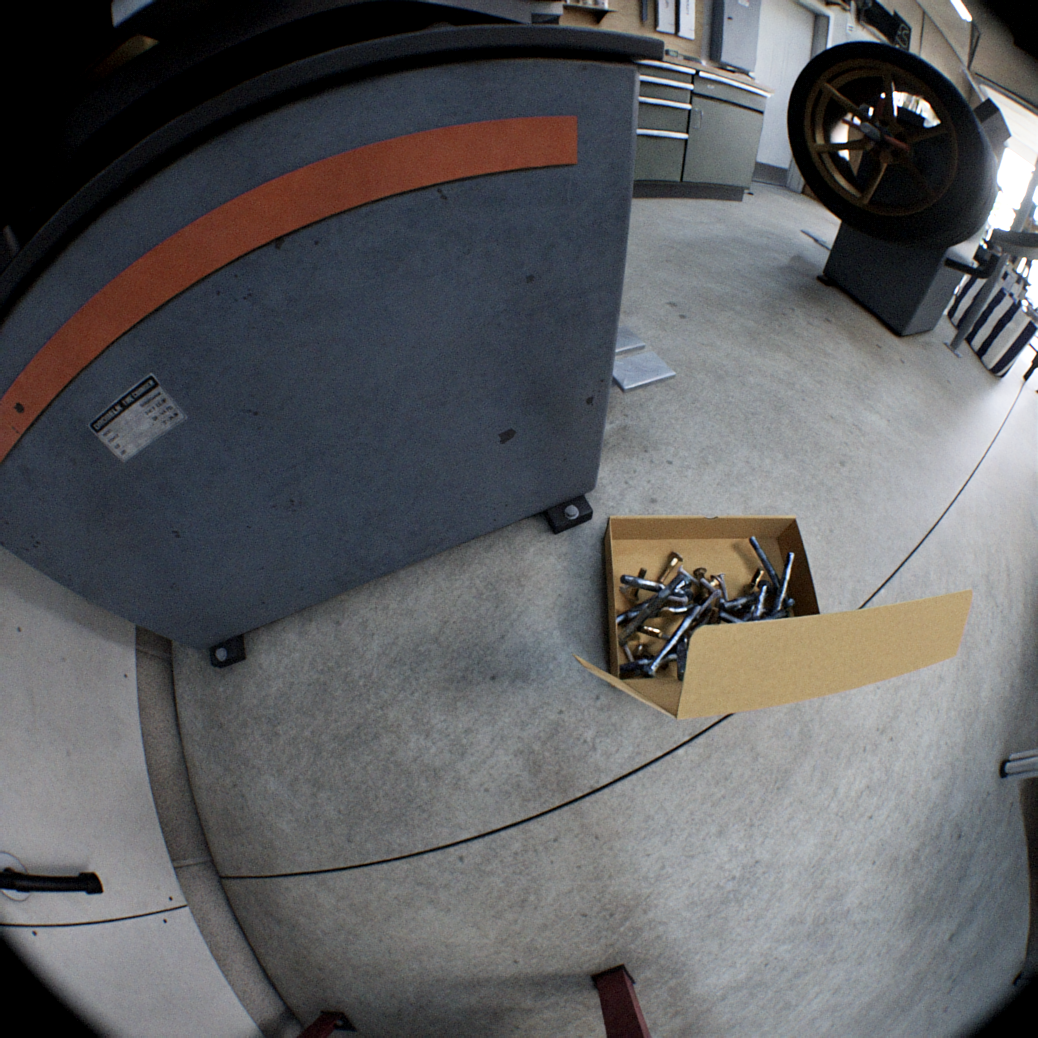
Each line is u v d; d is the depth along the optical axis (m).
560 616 0.578
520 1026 0.231
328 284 0.224
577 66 0.144
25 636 0.198
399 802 0.441
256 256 0.179
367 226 0.203
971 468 0.692
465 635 0.568
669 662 0.532
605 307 0.348
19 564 0.217
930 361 0.951
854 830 0.353
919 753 0.390
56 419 0.148
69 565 0.239
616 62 0.145
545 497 0.595
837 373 0.862
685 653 0.470
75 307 0.111
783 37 0.959
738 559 0.606
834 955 0.222
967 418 0.799
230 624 0.492
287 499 0.368
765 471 0.697
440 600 0.596
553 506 0.631
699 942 0.303
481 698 0.520
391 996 0.253
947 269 0.702
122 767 0.287
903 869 0.279
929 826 0.307
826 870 0.328
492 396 0.388
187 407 0.231
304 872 0.380
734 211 1.622
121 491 0.238
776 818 0.394
